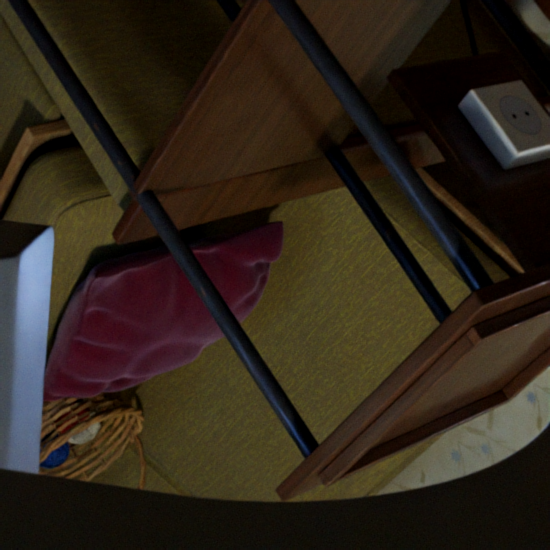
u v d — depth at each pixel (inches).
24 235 6.04
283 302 89.58
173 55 71.44
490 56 55.10
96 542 3.33
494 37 87.61
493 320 47.51
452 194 101.66
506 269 84.83
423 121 50.87
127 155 61.40
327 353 89.64
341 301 86.39
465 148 50.70
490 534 3.63
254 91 58.02
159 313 77.70
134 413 91.80
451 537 3.58
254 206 72.86
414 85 51.41
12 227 6.24
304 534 3.50
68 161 71.45
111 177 67.72
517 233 49.33
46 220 71.24
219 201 69.64
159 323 78.27
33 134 71.30
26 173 71.87
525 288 46.93
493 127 50.82
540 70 57.19
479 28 87.26
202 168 61.96
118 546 3.33
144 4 72.77
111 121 67.10
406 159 48.88
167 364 82.28
